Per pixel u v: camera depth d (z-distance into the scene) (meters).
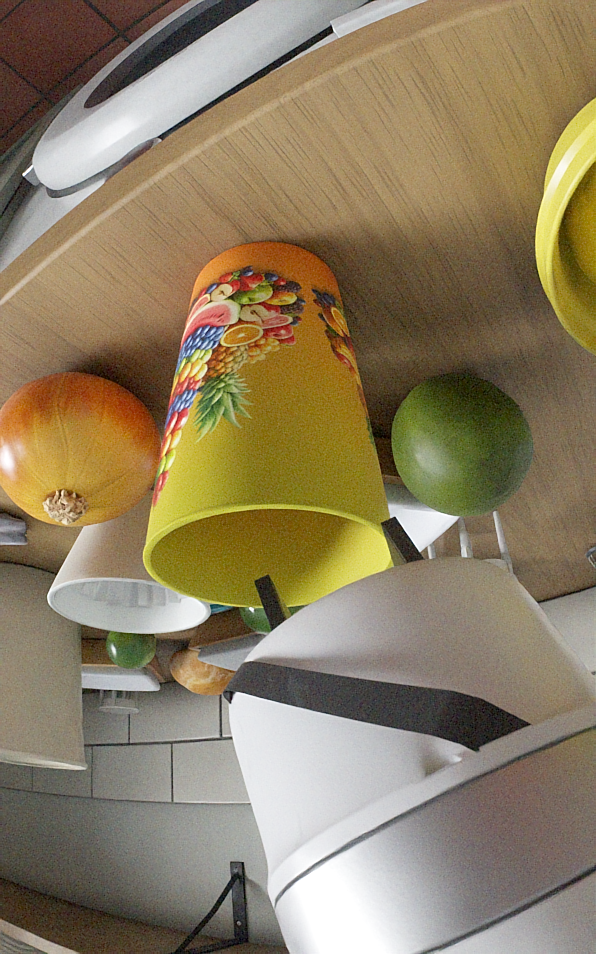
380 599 0.113
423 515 0.357
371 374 0.298
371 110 0.172
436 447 0.260
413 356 0.288
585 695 0.091
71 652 0.486
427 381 0.282
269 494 0.154
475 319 0.266
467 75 0.158
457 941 0.056
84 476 0.256
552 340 0.278
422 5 0.156
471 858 0.061
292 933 0.073
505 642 0.101
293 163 0.191
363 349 0.282
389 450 0.335
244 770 0.110
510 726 0.075
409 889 0.062
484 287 0.248
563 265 0.203
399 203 0.209
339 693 0.093
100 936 0.596
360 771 0.088
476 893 0.057
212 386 0.181
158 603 0.407
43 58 0.762
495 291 0.250
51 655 0.459
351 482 0.167
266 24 0.307
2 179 0.610
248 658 0.122
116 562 0.327
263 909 0.650
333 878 0.069
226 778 0.762
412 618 0.107
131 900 0.754
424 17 0.149
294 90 0.165
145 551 0.173
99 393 0.254
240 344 0.188
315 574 0.222
